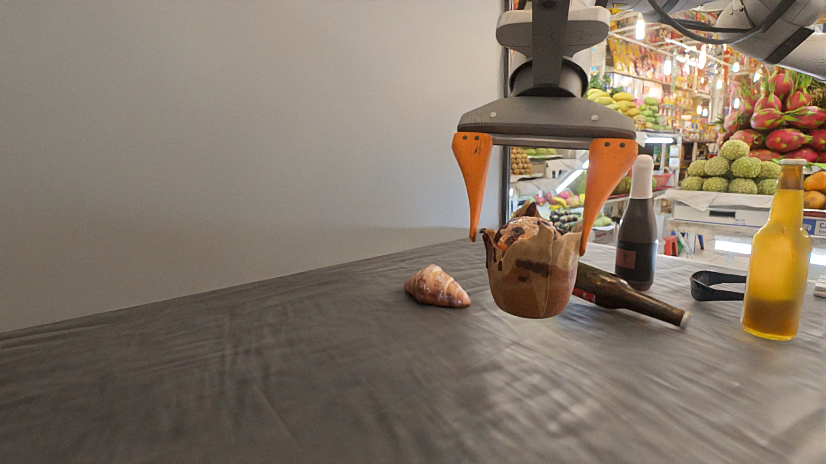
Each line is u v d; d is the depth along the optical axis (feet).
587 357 1.662
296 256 2.987
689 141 16.115
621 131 1.057
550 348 1.751
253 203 2.740
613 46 16.302
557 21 0.975
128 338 1.935
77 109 2.084
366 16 3.073
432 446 1.177
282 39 2.706
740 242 4.917
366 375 1.576
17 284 2.021
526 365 1.617
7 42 1.871
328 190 3.077
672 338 1.797
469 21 3.737
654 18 1.523
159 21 2.258
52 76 2.000
